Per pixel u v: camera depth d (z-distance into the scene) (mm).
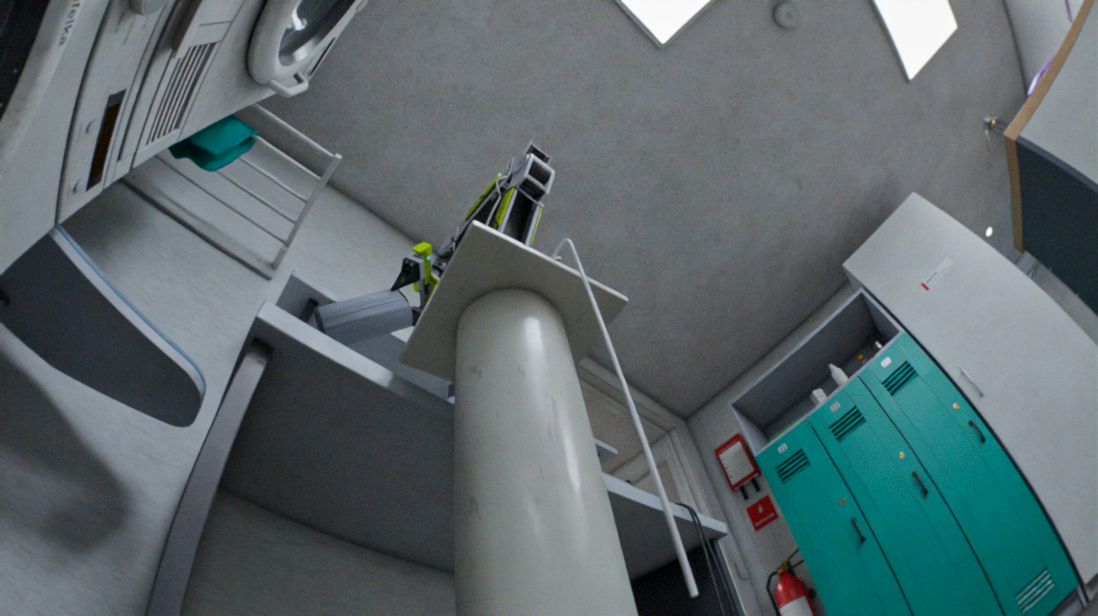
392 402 564
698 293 2215
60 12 120
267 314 475
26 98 134
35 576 269
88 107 257
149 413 533
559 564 275
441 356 594
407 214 1784
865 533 1281
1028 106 375
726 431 2530
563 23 1408
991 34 1326
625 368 2460
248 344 481
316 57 993
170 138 511
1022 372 1010
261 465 620
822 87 1604
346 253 1443
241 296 983
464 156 1674
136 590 411
